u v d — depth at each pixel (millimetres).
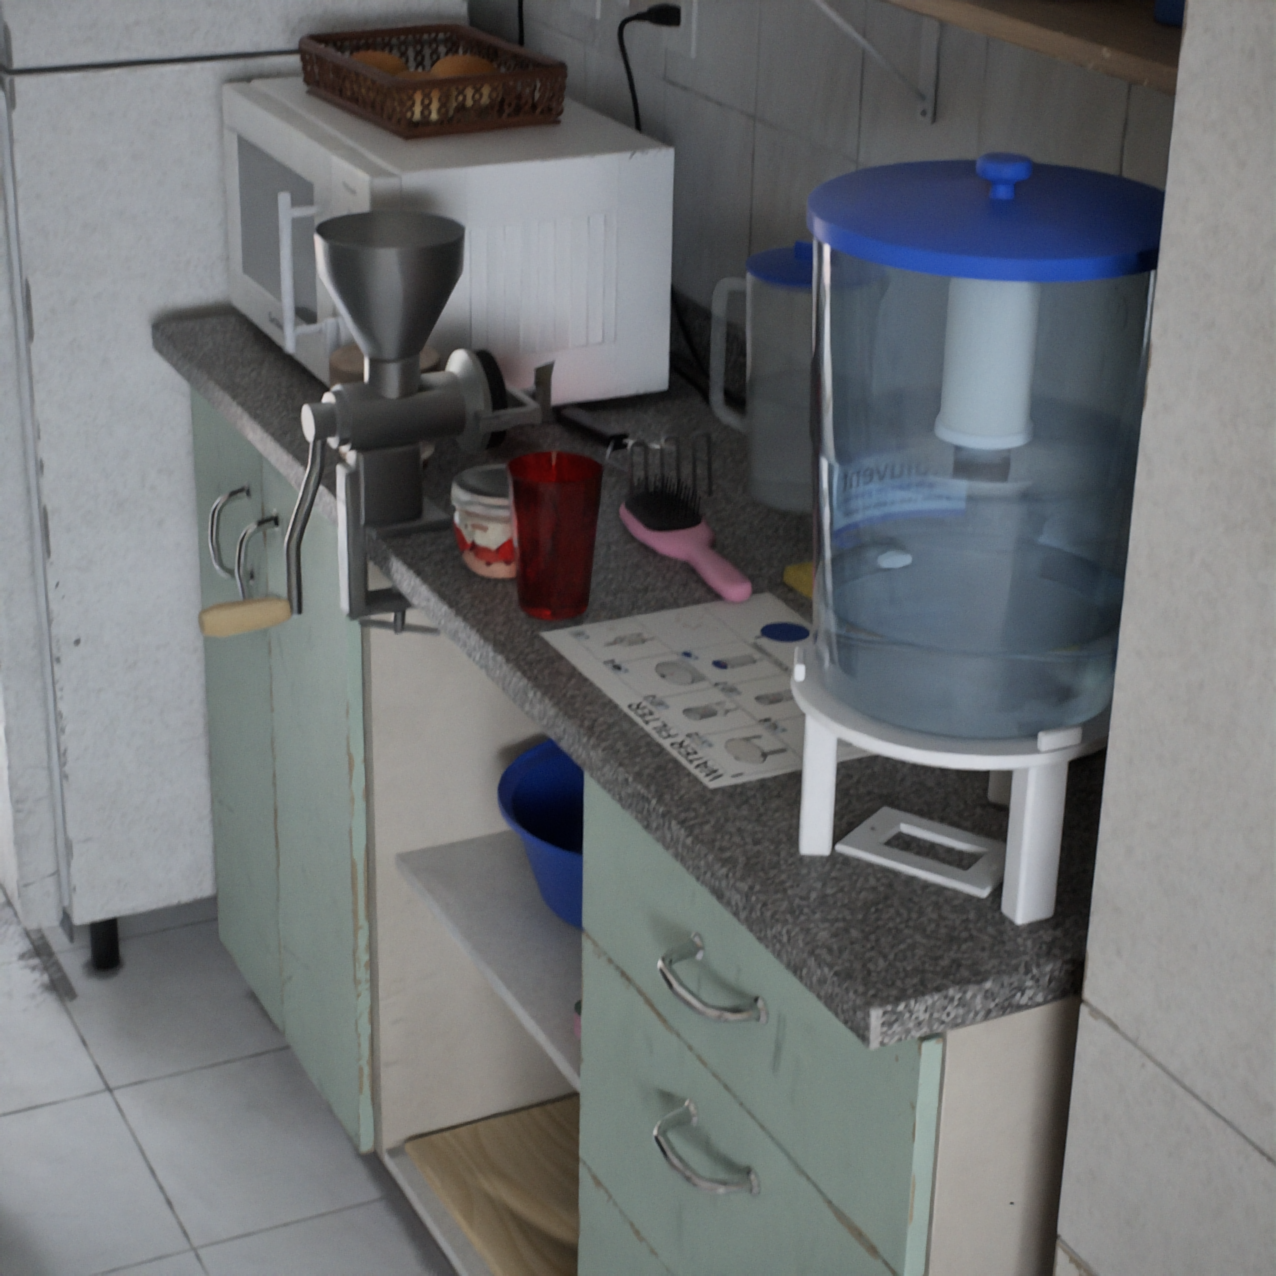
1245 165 1275
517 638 2061
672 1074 1954
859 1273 1723
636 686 1981
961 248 1468
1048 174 1627
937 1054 1603
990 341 1572
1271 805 1339
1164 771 1419
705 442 2500
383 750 2550
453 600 2130
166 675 3104
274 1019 2980
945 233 1492
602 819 1998
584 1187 2162
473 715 2582
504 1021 2743
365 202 2400
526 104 2636
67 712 3065
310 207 2506
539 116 2575
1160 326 1358
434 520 2269
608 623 2091
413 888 2564
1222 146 1289
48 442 2929
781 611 2120
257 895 2959
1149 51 1646
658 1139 1891
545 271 2495
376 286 2135
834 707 1651
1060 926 1659
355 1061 2711
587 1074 2114
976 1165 1654
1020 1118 1655
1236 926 1383
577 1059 2263
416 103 2539
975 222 1511
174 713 3128
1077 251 1467
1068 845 1760
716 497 2362
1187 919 1422
